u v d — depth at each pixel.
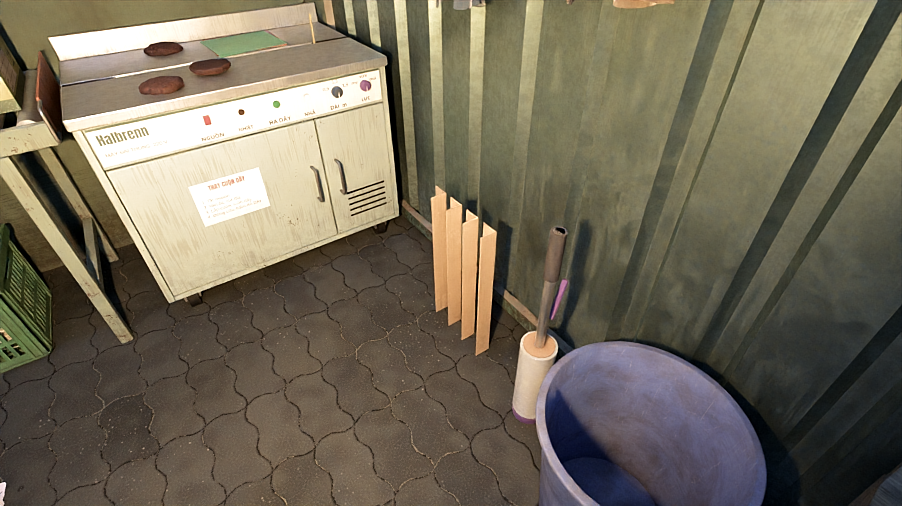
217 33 1.617
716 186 0.792
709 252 0.850
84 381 1.348
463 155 1.433
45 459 1.166
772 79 0.664
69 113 1.092
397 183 1.949
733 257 0.814
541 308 0.999
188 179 1.292
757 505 0.691
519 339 1.456
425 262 1.756
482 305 1.279
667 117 0.821
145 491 1.102
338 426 1.229
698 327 0.933
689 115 0.808
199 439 1.204
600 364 0.956
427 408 1.268
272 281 1.680
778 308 0.781
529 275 1.373
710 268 0.860
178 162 1.254
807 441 0.859
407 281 1.673
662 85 0.806
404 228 1.930
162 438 1.207
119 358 1.413
